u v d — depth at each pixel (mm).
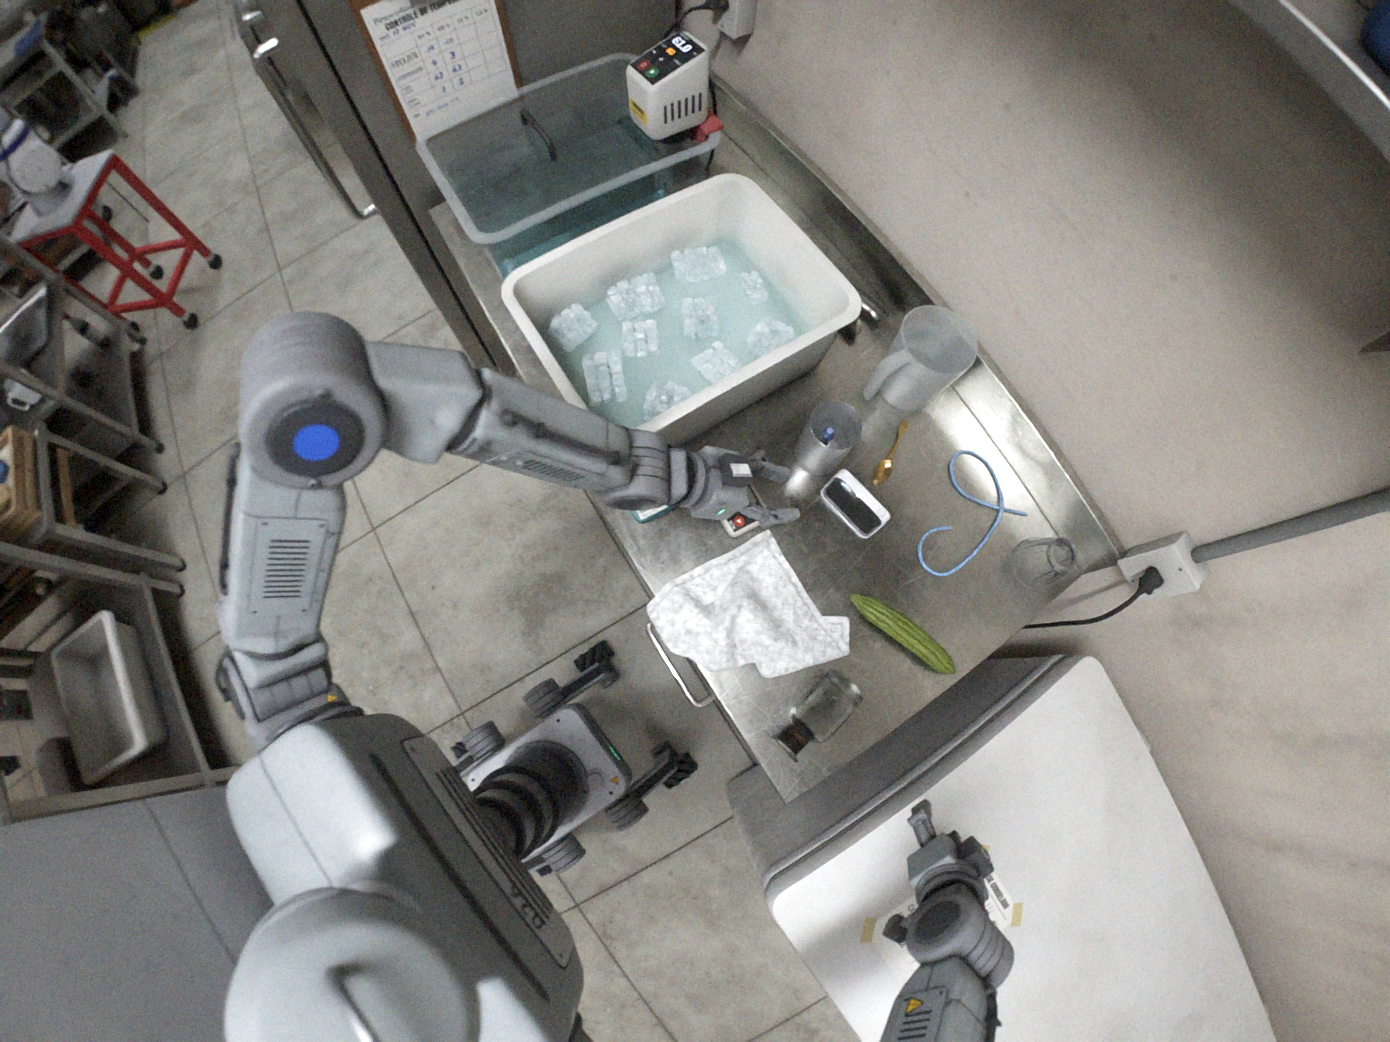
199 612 1626
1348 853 484
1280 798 596
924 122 660
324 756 431
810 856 759
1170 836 708
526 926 494
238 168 2147
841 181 889
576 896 1452
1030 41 456
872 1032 645
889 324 929
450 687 1594
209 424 1798
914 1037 308
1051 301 657
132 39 2434
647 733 1574
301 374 302
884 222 861
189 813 407
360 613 1642
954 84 579
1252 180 347
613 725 1578
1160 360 550
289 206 2062
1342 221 290
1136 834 711
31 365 1301
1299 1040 618
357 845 412
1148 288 516
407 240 1060
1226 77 312
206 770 1321
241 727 1539
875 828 729
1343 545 413
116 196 2153
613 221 772
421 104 799
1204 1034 606
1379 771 422
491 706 1584
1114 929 673
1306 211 316
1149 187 447
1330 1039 535
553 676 1609
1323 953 547
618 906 1447
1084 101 451
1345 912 497
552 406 479
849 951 680
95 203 1957
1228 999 620
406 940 236
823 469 834
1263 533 496
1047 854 709
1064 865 704
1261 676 580
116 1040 212
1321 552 443
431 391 377
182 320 1836
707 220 856
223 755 1512
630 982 1390
